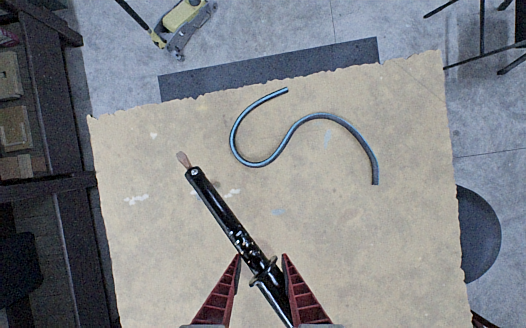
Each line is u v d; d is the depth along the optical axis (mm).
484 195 1283
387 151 411
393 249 418
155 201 445
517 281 1292
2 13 1343
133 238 452
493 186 1277
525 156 1259
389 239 418
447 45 1260
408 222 414
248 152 428
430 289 417
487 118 1263
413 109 405
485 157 1273
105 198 452
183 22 1224
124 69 1390
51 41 1185
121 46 1385
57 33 1229
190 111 432
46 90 1116
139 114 439
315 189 423
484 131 1268
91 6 1386
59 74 1203
